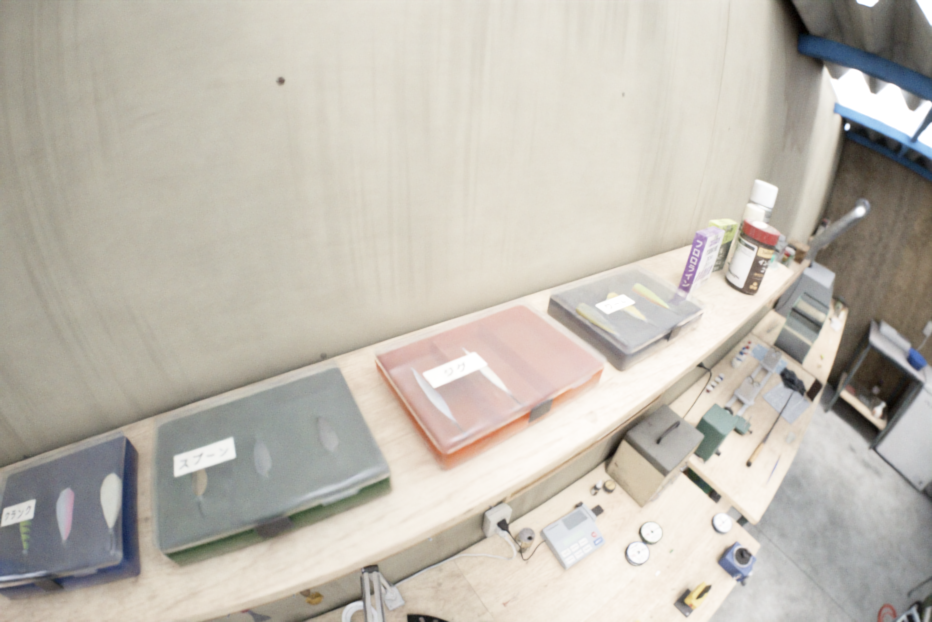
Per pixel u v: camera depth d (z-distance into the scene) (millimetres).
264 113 255
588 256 595
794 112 882
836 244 2336
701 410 1432
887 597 887
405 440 333
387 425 346
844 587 1108
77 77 137
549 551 1020
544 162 446
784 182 1104
